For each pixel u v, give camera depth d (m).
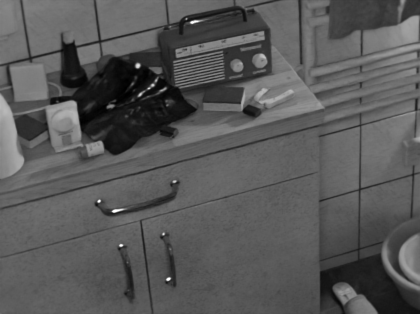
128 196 2.512
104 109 2.562
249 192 2.618
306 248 2.767
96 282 2.611
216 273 2.715
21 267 2.519
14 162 2.389
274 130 2.508
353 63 2.855
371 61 2.870
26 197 2.389
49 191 2.400
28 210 2.445
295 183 2.648
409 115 3.135
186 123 2.507
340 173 3.163
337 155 3.126
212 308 2.771
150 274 2.650
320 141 3.081
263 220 2.676
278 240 2.724
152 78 2.565
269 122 2.493
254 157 2.569
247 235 2.684
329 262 3.329
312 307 2.882
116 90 2.572
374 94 3.056
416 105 3.127
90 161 2.422
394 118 3.123
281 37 2.865
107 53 2.727
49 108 2.412
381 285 3.279
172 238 2.615
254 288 2.781
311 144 2.603
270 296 2.813
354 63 2.856
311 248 2.773
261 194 2.632
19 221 2.453
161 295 2.695
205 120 2.511
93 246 2.553
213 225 2.634
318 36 2.899
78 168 2.406
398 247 3.295
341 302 3.220
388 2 2.778
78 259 2.559
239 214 2.642
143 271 2.639
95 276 2.600
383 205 3.281
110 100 2.567
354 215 3.264
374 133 3.128
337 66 2.846
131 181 2.494
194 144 2.458
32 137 2.461
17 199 2.384
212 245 2.665
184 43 2.534
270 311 2.841
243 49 2.578
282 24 2.845
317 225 2.740
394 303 3.220
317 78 2.967
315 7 2.731
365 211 3.270
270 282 2.788
